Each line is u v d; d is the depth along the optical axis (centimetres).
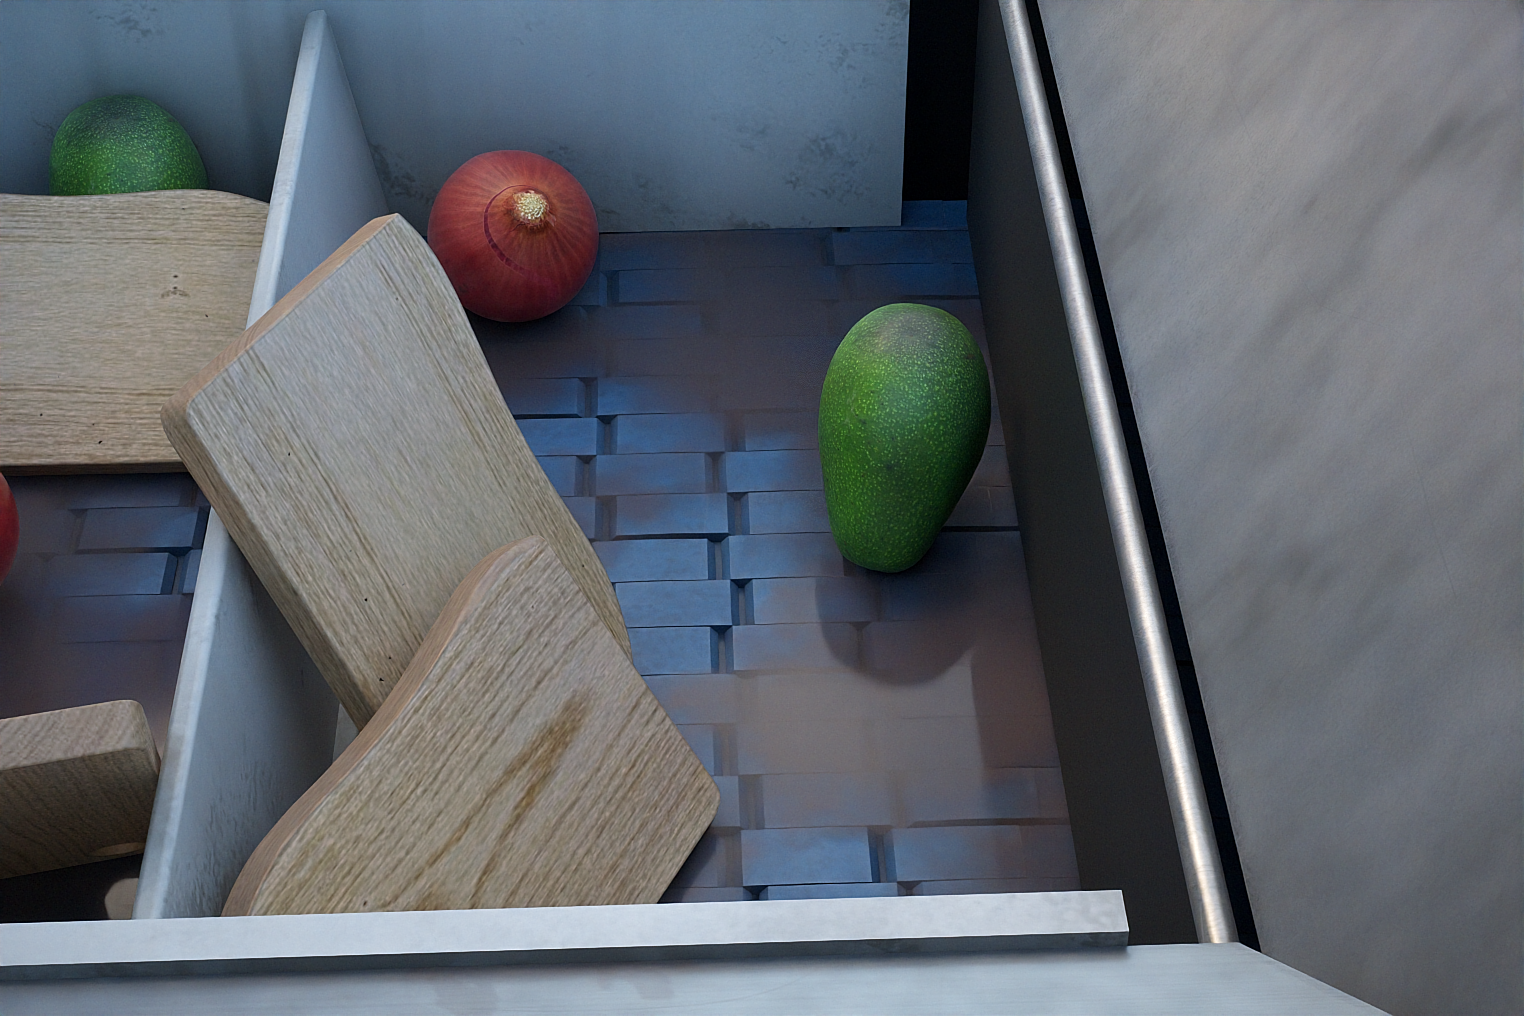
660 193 111.4
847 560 96.6
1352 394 67.3
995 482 99.8
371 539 81.8
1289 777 62.8
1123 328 79.3
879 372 92.2
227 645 77.3
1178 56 83.7
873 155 110.5
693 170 110.7
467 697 78.1
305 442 80.0
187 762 72.1
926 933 56.9
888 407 91.9
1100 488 77.0
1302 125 75.1
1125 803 73.9
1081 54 90.0
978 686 91.0
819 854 85.2
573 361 105.6
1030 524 93.3
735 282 110.0
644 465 100.5
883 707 90.2
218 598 77.3
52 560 96.5
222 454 77.5
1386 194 69.8
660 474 100.1
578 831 80.4
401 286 83.7
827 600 94.6
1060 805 86.9
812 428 102.3
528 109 108.4
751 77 107.8
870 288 109.5
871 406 92.1
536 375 104.9
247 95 107.4
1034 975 55.9
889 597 94.8
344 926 57.0
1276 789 63.1
